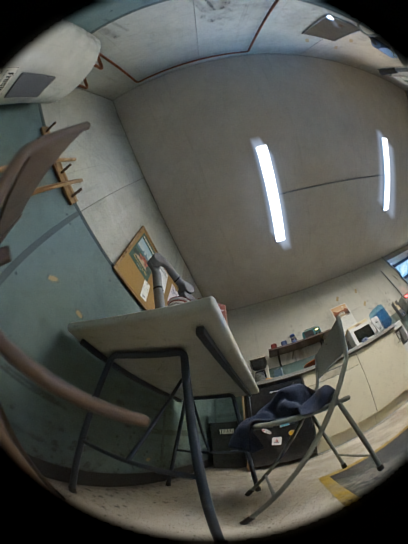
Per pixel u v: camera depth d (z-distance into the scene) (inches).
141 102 49.33
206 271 97.85
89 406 4.73
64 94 13.34
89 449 11.11
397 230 80.57
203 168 67.85
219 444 41.48
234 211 78.89
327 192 71.71
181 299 22.78
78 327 19.26
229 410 63.45
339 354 21.44
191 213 79.21
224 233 85.13
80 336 20.14
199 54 32.86
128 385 28.85
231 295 108.68
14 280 13.70
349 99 40.75
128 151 57.89
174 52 28.13
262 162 63.80
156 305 28.15
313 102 47.00
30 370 3.17
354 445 15.07
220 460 35.17
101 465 10.00
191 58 34.84
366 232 83.23
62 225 25.16
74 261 26.95
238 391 33.63
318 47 20.44
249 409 45.75
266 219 81.00
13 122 9.05
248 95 49.04
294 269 98.26
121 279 39.52
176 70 41.51
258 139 60.34
